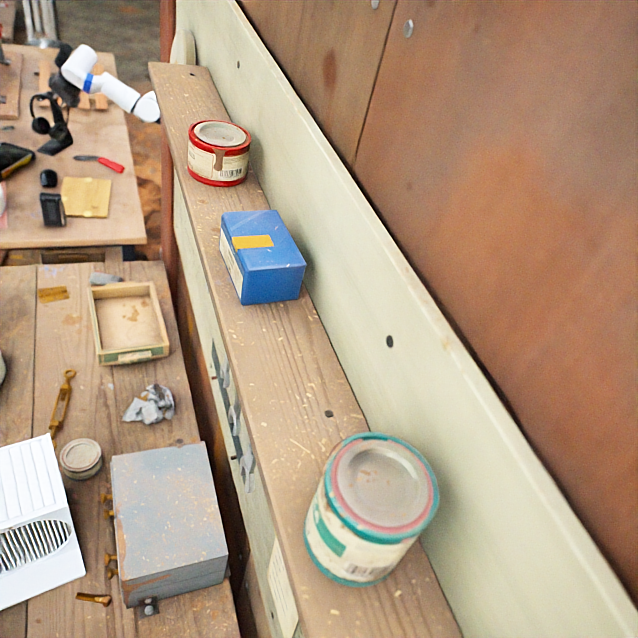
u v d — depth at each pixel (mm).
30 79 2563
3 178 1976
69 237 1822
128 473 1056
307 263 539
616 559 253
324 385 459
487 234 316
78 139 2273
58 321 1478
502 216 303
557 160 263
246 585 1110
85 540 1091
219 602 1059
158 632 1002
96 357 1419
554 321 275
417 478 324
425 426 358
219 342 1031
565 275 265
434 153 359
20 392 1298
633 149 226
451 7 328
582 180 251
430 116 359
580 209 253
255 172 686
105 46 5006
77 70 1765
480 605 319
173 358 1468
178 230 1441
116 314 1527
